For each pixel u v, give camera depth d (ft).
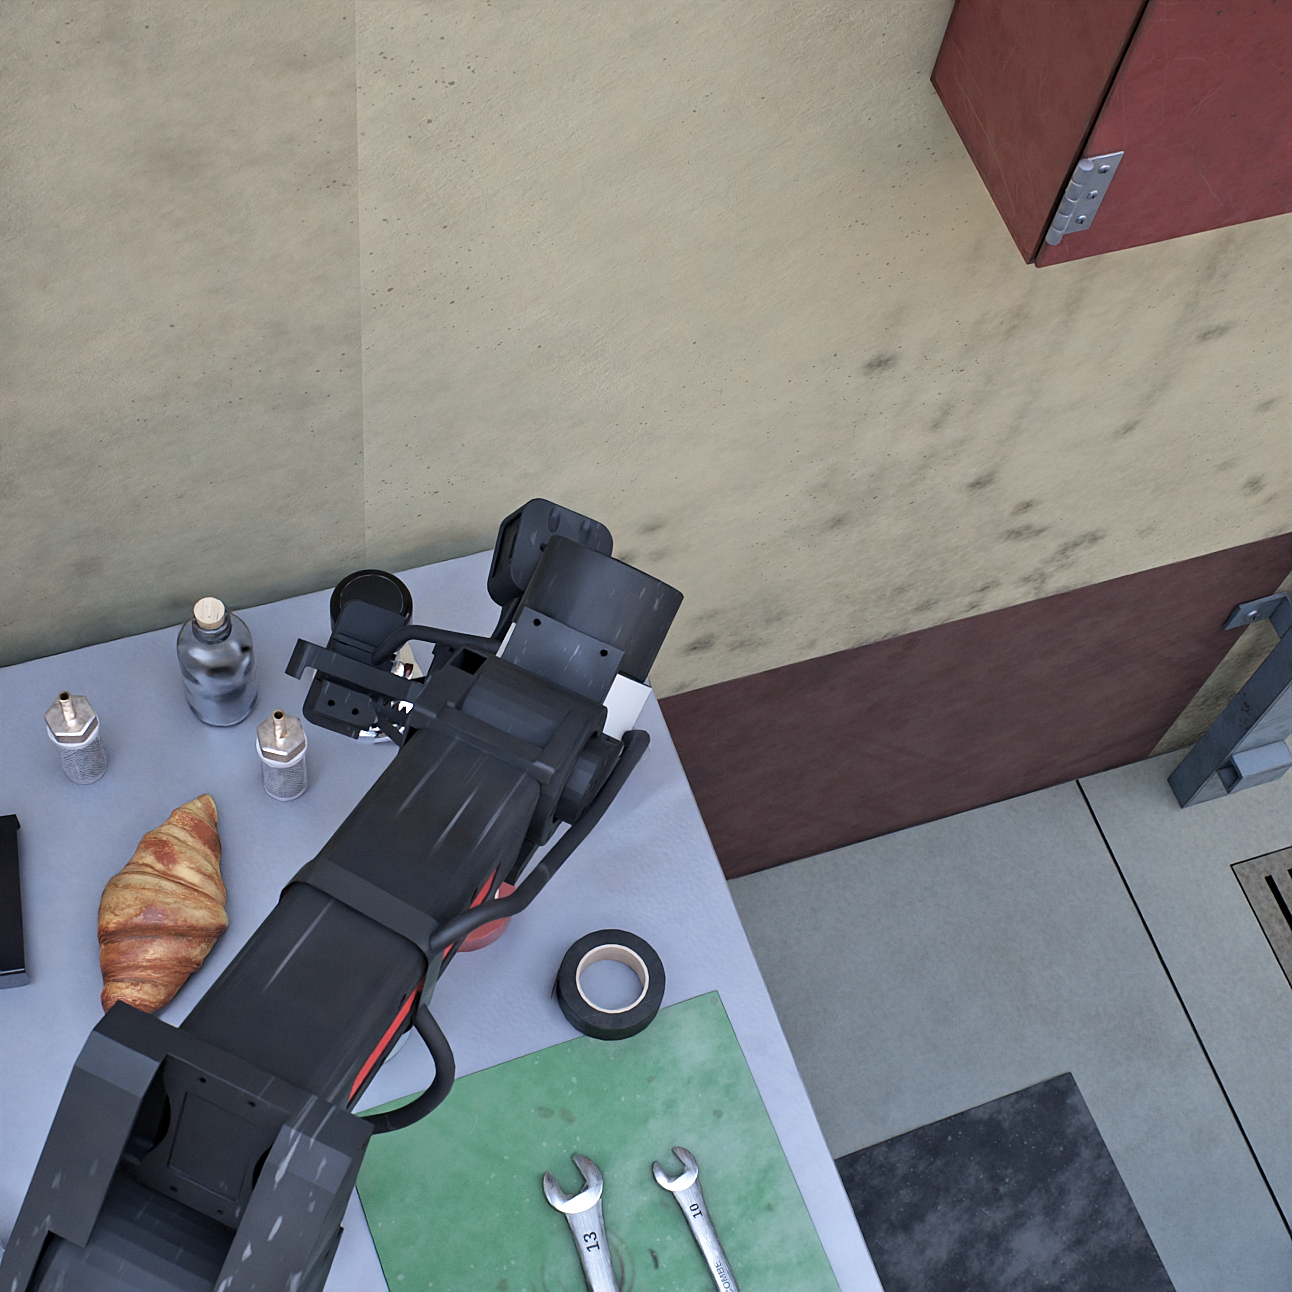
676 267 3.470
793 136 3.263
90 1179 1.967
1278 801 6.813
